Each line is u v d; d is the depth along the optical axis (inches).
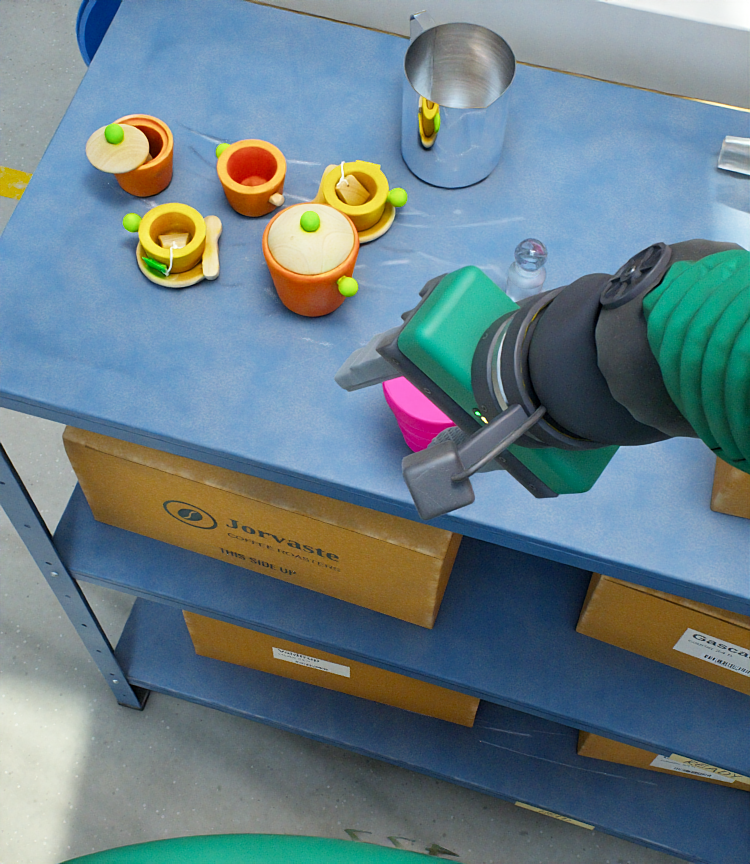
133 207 41.95
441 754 64.89
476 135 39.87
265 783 70.06
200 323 39.86
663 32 43.35
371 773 70.28
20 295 40.34
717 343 14.62
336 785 70.00
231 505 47.09
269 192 40.47
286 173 42.60
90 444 46.78
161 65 44.78
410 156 41.87
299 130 43.45
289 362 39.19
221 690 66.43
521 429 19.90
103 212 41.85
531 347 20.10
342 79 44.50
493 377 21.32
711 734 49.65
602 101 43.98
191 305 40.17
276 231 37.81
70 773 70.39
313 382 38.86
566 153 42.95
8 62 94.29
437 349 21.91
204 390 38.73
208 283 40.56
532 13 44.26
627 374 17.61
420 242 41.29
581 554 36.45
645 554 36.22
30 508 47.09
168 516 50.39
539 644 51.27
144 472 47.15
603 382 19.28
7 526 77.17
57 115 92.03
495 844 68.60
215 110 43.86
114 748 70.98
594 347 18.97
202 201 42.06
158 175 41.13
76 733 71.38
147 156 41.36
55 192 42.22
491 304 22.34
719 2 42.81
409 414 34.02
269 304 40.18
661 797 63.97
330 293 38.47
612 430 19.78
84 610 57.22
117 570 52.78
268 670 66.38
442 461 19.92
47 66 94.14
